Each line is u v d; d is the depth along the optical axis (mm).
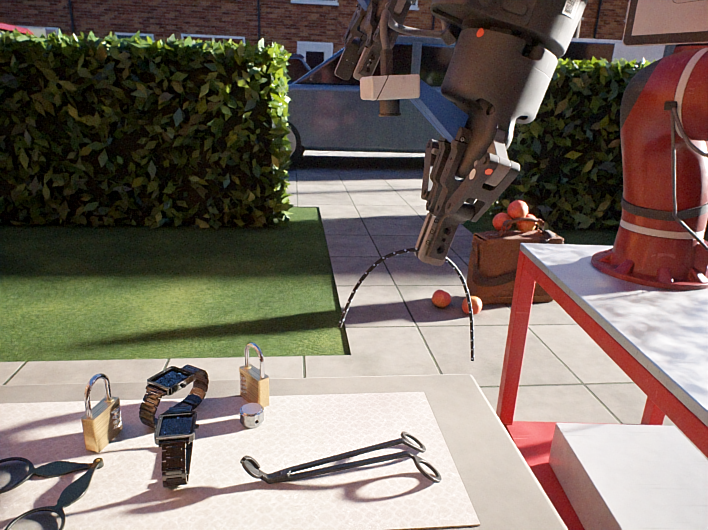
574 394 1683
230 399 589
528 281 1146
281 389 615
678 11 871
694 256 926
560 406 1615
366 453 510
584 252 1098
